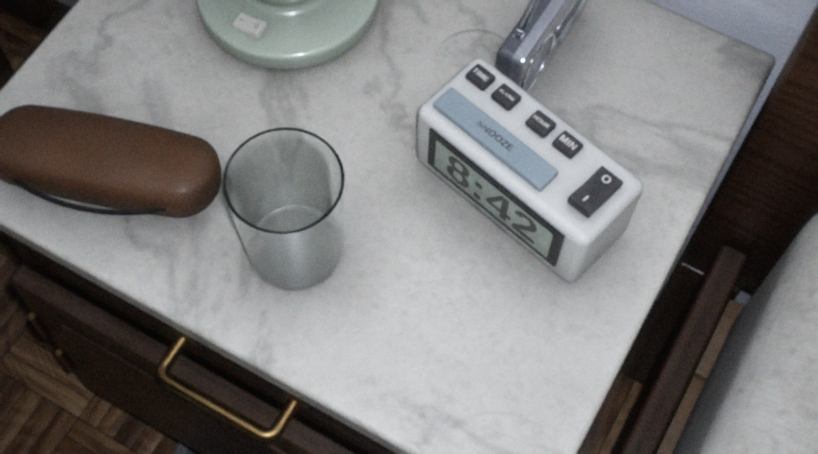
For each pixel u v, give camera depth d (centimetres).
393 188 76.8
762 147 83.8
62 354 105.0
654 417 89.2
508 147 69.9
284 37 79.8
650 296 73.3
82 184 73.0
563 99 80.0
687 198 76.5
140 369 91.9
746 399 71.9
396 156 77.9
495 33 82.6
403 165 77.6
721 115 79.5
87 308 90.0
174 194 72.5
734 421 71.3
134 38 82.3
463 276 73.9
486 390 70.4
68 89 80.3
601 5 83.7
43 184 73.8
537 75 79.9
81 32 82.6
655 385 90.5
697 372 98.1
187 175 72.8
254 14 80.4
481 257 74.5
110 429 126.7
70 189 73.5
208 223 75.6
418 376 70.8
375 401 70.0
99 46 82.0
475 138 70.4
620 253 74.6
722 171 99.8
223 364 83.4
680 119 79.3
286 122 79.1
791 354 72.1
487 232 75.3
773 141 82.6
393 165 77.6
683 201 76.4
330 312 72.7
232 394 86.8
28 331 132.0
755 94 80.3
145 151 73.5
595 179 68.8
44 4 144.3
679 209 76.1
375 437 70.0
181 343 81.4
